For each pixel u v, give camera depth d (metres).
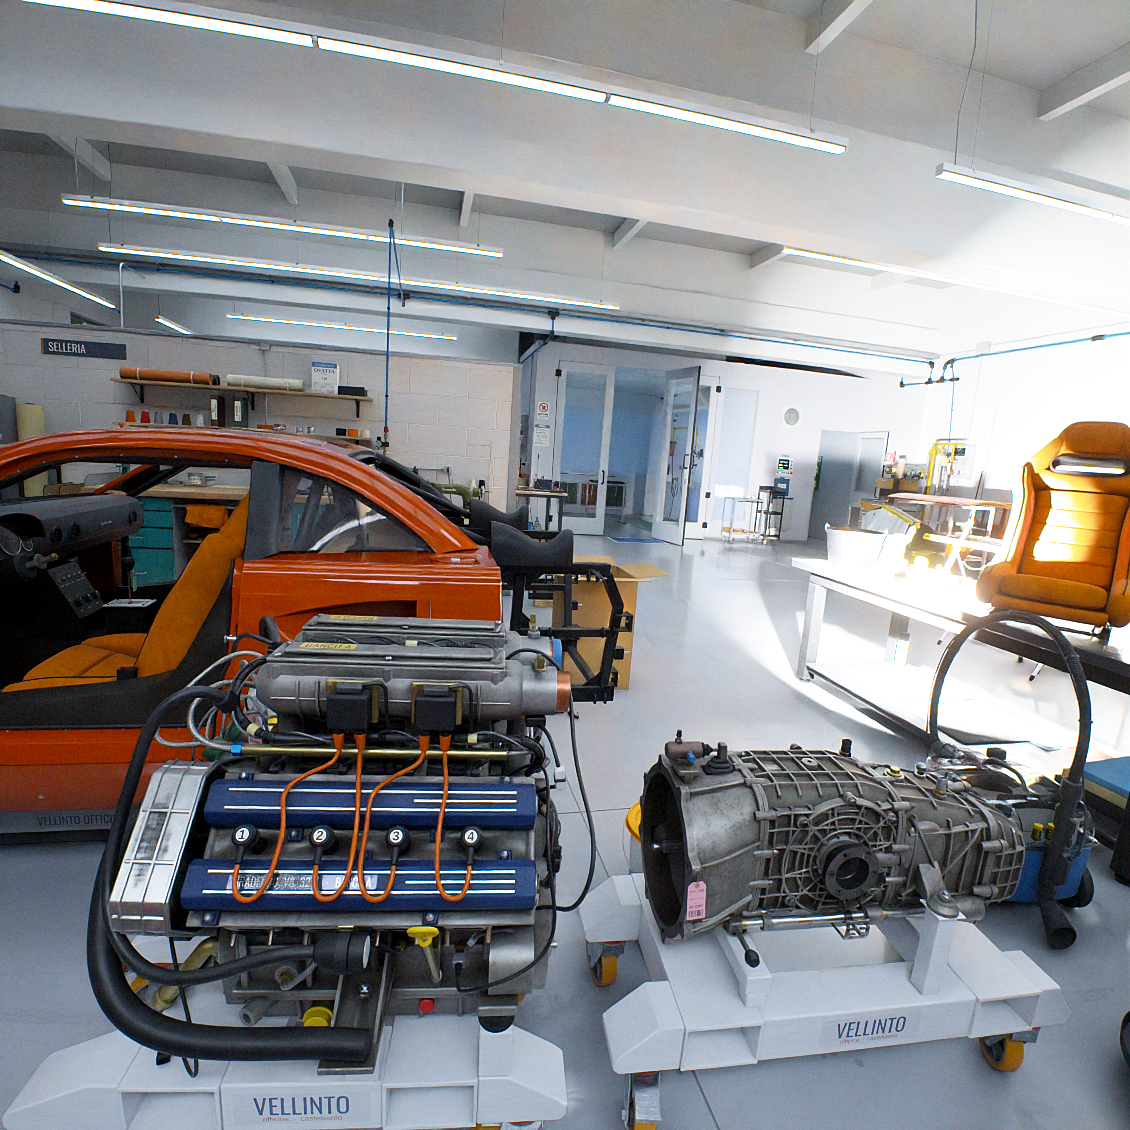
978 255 4.677
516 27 3.753
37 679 1.728
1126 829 2.068
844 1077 1.350
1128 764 2.434
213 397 4.743
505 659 1.106
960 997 1.234
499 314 8.312
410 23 3.620
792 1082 1.334
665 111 3.393
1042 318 8.178
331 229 5.771
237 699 0.979
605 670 2.400
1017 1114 1.275
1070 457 2.782
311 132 3.538
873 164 4.350
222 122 3.427
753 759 1.338
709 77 4.070
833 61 4.236
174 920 0.934
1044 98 4.615
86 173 7.030
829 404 11.344
